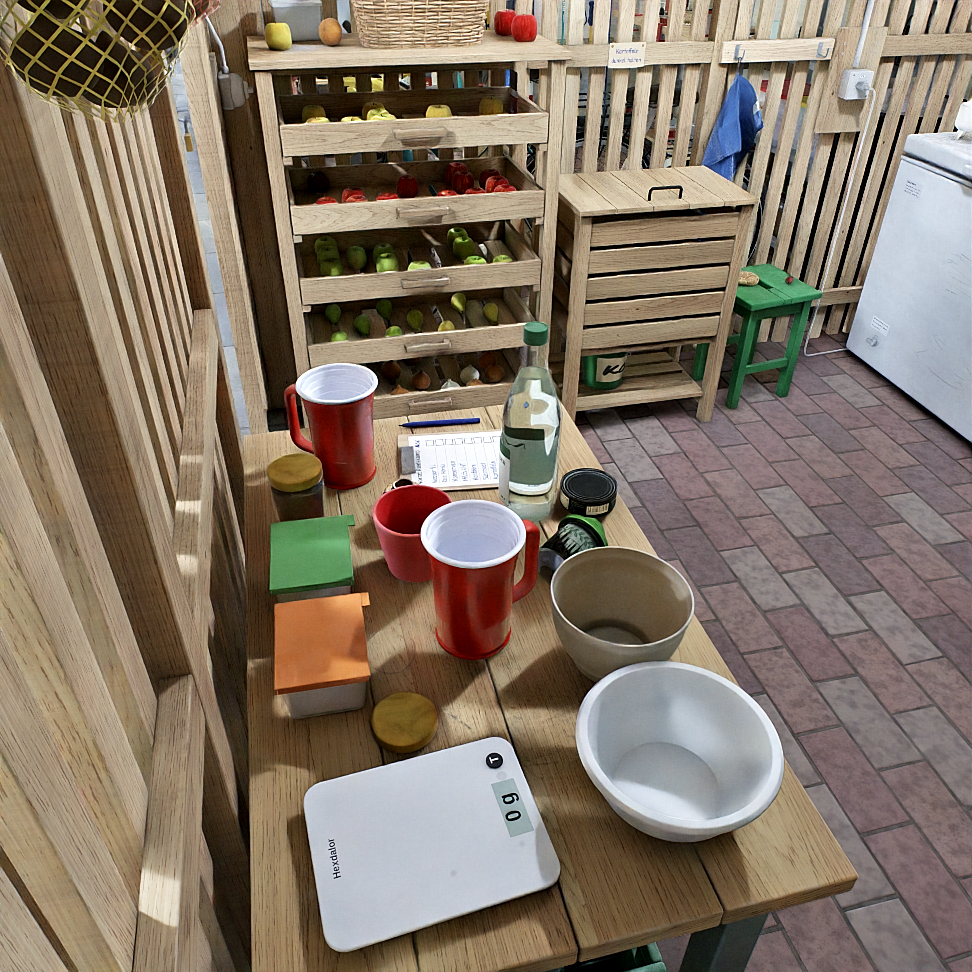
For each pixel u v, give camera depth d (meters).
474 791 0.823
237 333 2.277
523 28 2.210
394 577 1.102
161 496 0.815
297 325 2.398
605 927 0.734
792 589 2.255
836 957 1.477
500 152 2.686
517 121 2.210
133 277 0.835
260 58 2.003
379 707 0.910
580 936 0.727
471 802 0.813
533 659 0.987
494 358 2.872
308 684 0.870
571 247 2.572
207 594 0.844
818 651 2.068
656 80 6.154
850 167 3.322
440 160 2.585
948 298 2.803
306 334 2.505
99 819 0.542
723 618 2.159
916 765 1.802
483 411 1.451
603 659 0.886
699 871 0.776
